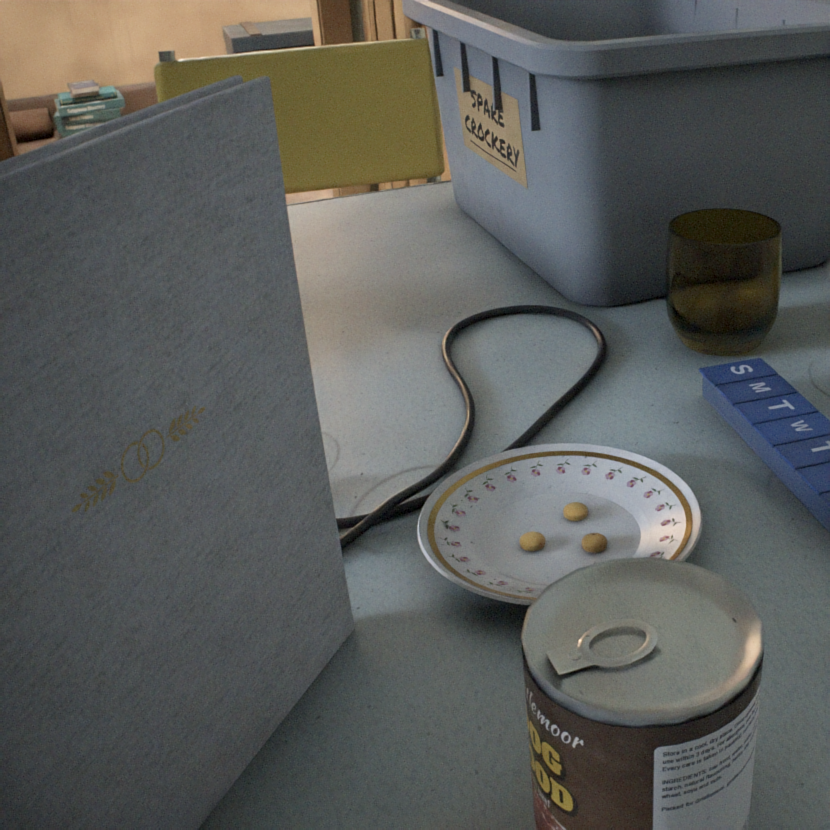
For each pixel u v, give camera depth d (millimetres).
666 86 745
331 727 446
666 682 316
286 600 440
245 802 410
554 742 320
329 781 420
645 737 303
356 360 751
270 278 397
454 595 523
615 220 783
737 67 761
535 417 677
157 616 360
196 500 373
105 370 320
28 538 299
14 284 281
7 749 300
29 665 305
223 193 363
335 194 3410
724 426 664
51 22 4380
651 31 1081
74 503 315
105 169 307
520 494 588
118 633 342
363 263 915
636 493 582
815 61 787
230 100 358
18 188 278
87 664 329
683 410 683
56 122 4341
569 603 349
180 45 4635
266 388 405
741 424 666
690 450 640
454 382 720
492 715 453
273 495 420
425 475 619
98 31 4472
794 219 855
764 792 414
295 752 434
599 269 802
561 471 600
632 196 779
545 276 861
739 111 781
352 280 882
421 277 884
